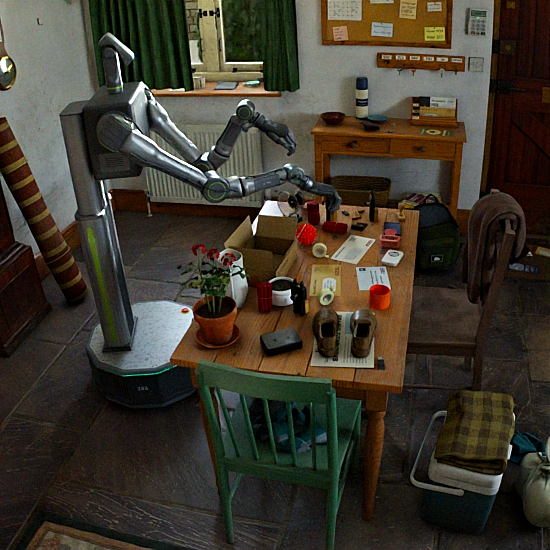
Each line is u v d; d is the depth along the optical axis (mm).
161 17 3742
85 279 3765
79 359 3058
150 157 2075
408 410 2635
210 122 4072
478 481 1886
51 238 3311
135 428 2612
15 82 3306
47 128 3690
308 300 2100
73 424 2637
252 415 1992
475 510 1961
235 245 2222
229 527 2028
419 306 2545
